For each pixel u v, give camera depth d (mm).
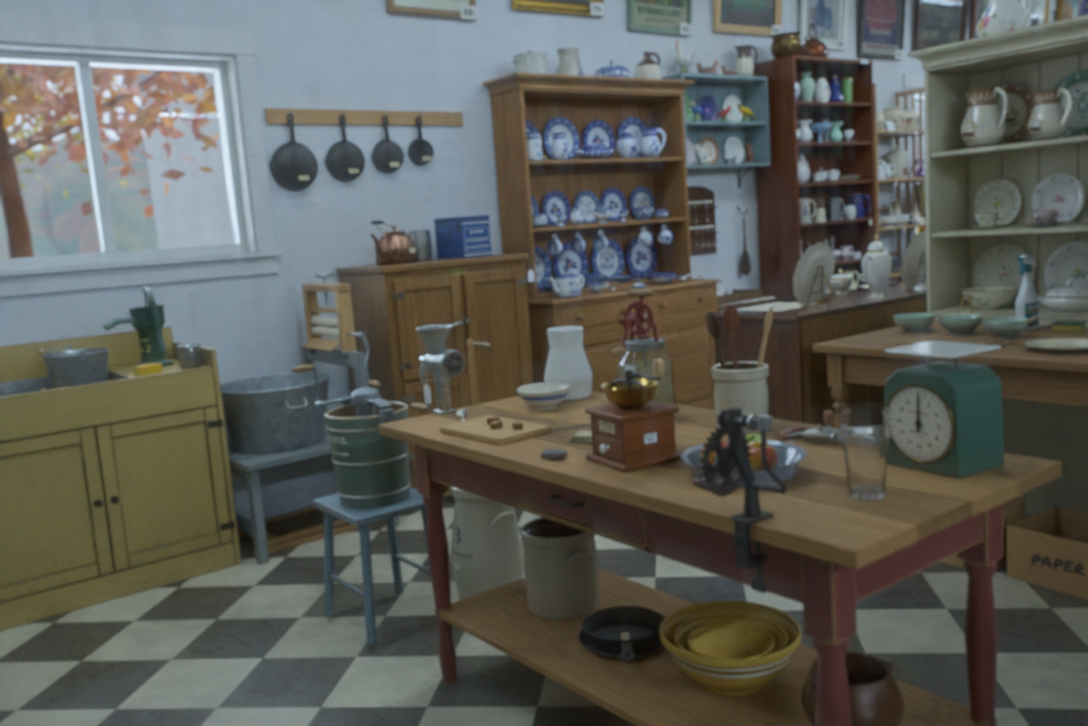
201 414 3751
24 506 3404
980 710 1949
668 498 1792
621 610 2527
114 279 3991
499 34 5092
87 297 3948
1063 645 2721
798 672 2208
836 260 6666
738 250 6365
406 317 4285
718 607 2325
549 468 2072
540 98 5219
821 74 6717
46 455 3435
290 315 4484
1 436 3337
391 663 2894
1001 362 2949
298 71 4430
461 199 5015
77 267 3881
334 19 4521
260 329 4401
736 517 1629
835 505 1684
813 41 6336
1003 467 1845
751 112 6081
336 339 4635
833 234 6928
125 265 3991
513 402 2877
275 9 4346
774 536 1582
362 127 4644
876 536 1514
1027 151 3825
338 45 4541
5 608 3383
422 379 2846
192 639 3182
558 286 4944
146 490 3652
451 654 2720
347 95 4586
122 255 4098
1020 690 2493
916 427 1845
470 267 4503
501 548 3112
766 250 6407
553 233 5084
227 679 2870
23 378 3792
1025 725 2331
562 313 4874
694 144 5872
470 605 2730
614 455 2039
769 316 2247
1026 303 3450
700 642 2234
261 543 3863
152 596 3604
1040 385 2915
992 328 3310
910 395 1851
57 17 3796
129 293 4045
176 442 3708
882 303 3891
